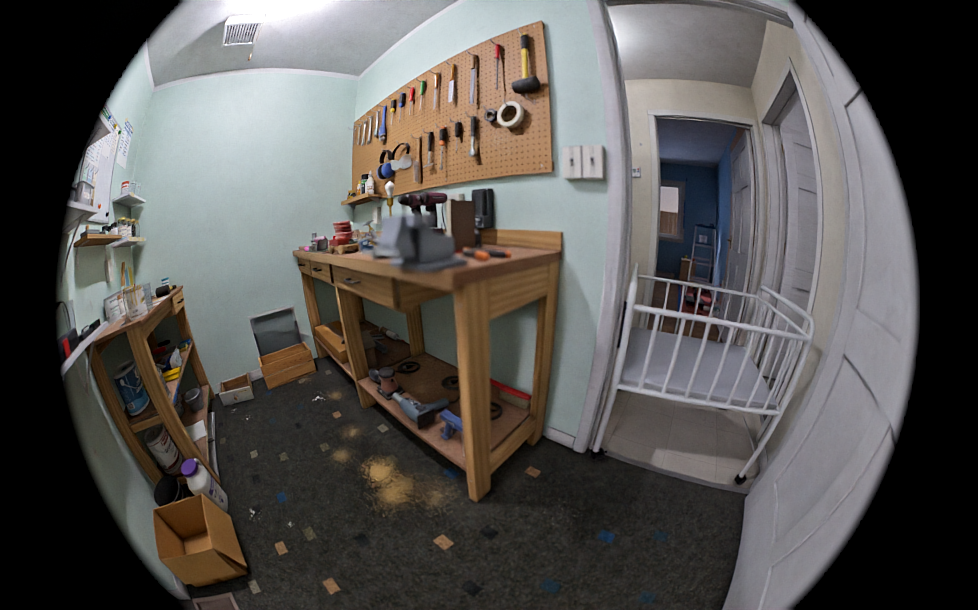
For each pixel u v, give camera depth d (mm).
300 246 1661
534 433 1142
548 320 986
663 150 3415
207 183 978
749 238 1465
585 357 1002
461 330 649
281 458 920
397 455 1091
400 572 542
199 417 833
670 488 790
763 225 1275
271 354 1569
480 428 771
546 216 967
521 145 922
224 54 515
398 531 708
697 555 438
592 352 978
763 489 456
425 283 623
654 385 859
